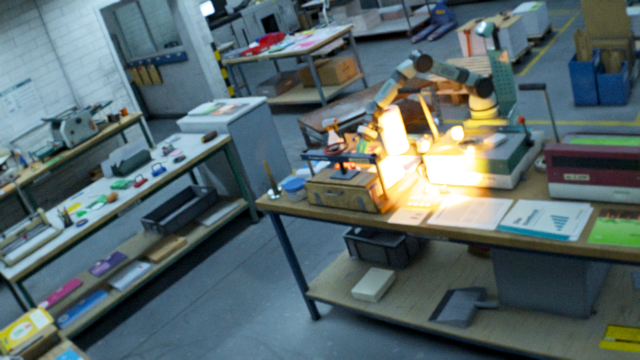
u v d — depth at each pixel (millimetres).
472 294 2627
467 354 2554
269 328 3278
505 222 2004
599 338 2039
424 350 2689
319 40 6464
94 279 4104
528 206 2042
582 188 1915
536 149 2358
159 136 8297
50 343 2136
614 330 2037
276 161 4762
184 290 3993
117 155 4202
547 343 2148
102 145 6500
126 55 9137
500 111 2746
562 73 5422
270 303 3518
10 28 5600
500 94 2833
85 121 5673
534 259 2231
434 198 2355
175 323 3626
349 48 9557
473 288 2625
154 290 4124
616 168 1778
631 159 1720
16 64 5685
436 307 2640
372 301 2854
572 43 6174
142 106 9437
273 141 4731
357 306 2862
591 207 1888
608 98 4366
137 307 3963
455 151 2359
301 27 12943
